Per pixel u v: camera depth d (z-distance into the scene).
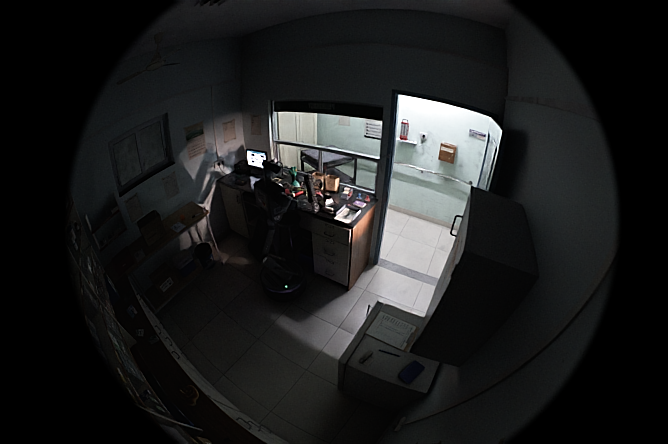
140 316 1.149
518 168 0.941
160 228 1.981
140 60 1.100
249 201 2.818
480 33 1.133
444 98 1.698
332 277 2.697
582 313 0.183
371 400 1.470
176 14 0.668
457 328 0.695
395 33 1.537
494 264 0.522
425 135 3.222
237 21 1.452
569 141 0.347
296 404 1.538
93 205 1.225
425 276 2.907
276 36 2.038
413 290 2.722
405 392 1.090
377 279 2.876
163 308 2.151
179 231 2.122
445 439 0.394
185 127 2.202
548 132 0.515
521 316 0.474
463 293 0.617
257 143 3.065
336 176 2.629
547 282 0.390
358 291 2.718
